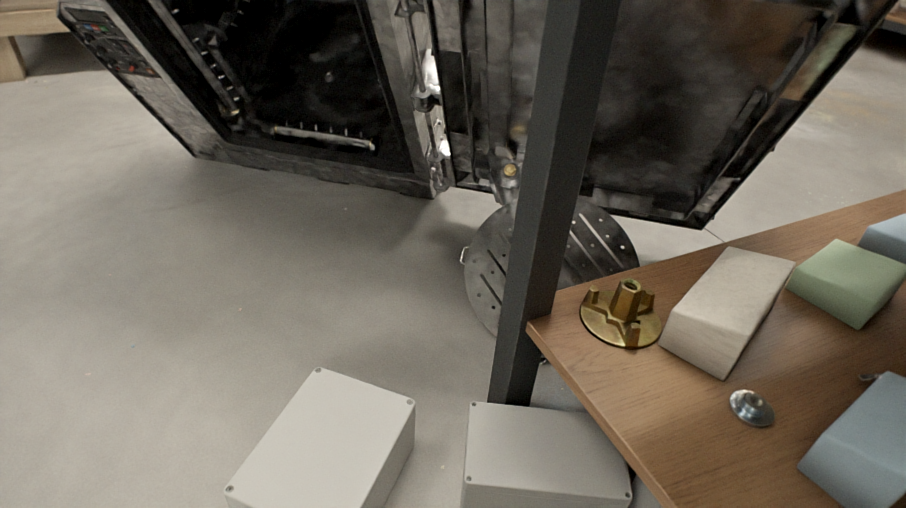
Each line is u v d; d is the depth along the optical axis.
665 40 0.695
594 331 0.620
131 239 1.071
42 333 0.854
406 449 0.698
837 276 0.671
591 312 0.646
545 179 0.515
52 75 1.783
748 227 1.251
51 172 1.265
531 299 0.613
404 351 0.874
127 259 1.019
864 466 0.436
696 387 0.566
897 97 2.167
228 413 0.758
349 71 1.309
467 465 0.633
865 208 0.912
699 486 0.473
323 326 0.909
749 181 1.445
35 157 1.320
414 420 0.698
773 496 0.469
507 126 0.947
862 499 0.445
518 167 1.017
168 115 1.190
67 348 0.833
